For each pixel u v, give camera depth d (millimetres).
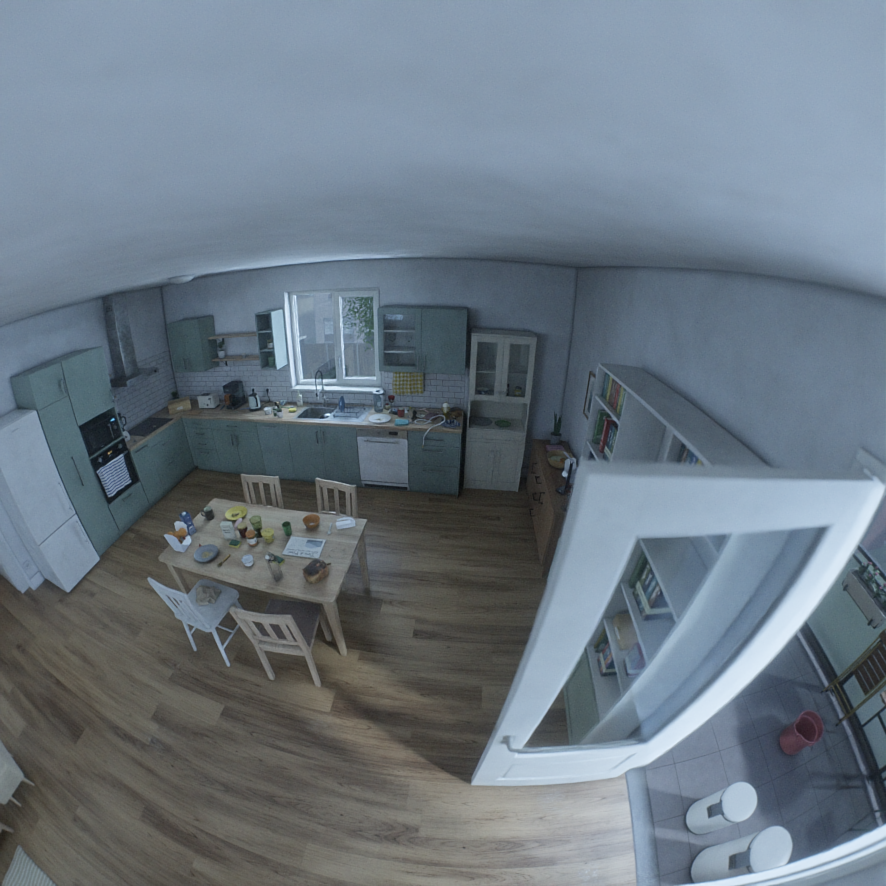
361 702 2084
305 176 486
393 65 184
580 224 902
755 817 821
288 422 4203
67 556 2394
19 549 2104
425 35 144
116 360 3507
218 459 4610
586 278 3375
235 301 4224
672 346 1779
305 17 111
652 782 1363
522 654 2465
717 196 367
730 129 178
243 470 4630
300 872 931
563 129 290
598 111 231
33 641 1701
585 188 518
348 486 3067
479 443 4283
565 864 991
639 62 136
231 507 2865
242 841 1026
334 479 4500
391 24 130
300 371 4726
